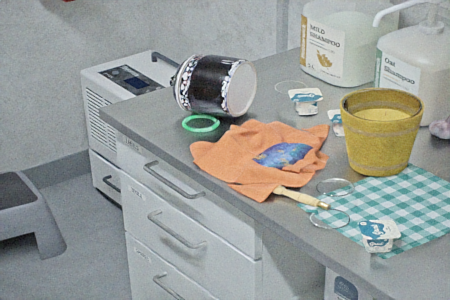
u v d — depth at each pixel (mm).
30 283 3344
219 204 2412
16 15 3331
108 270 3392
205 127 2515
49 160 3717
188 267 2666
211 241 2517
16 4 3310
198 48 3451
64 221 3604
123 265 3411
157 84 3310
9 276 3373
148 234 2755
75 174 3806
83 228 3571
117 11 3524
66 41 3483
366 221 2130
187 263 2661
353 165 2344
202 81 2455
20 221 3340
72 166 3779
